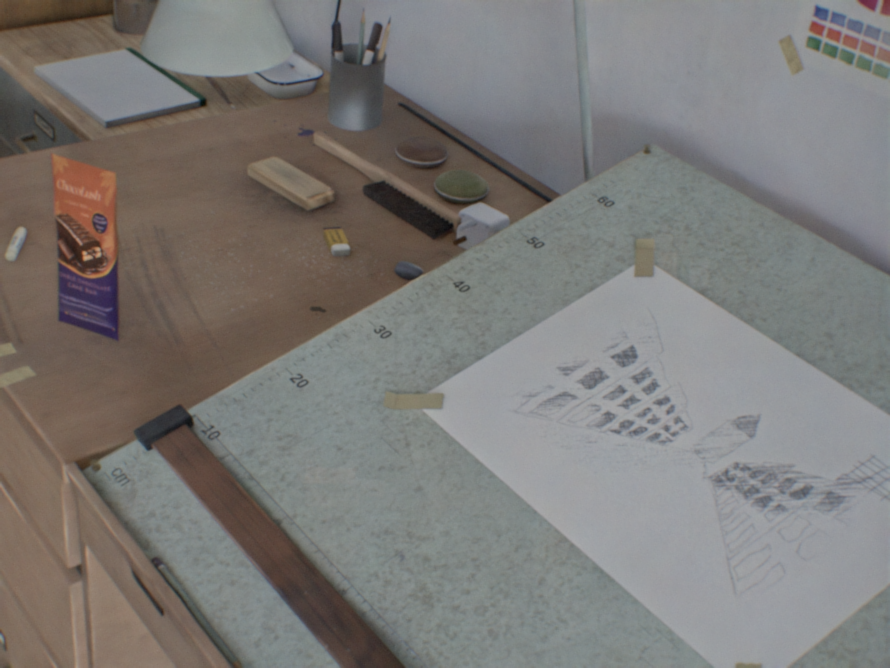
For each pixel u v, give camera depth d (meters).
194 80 2.085
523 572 1.074
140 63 2.092
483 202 1.736
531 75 1.801
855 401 1.166
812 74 1.428
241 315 1.458
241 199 1.683
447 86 1.961
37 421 1.270
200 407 1.263
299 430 1.225
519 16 1.788
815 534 1.064
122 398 1.312
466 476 1.158
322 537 1.126
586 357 1.248
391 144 1.860
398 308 1.336
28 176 1.684
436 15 1.936
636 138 1.671
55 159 1.314
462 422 1.205
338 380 1.268
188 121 1.863
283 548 1.110
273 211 1.664
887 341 1.219
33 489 1.377
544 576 1.068
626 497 1.116
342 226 1.648
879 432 1.136
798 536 1.065
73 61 2.075
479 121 1.922
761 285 1.297
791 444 1.138
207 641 1.041
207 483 1.176
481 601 1.057
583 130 1.550
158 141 1.801
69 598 1.379
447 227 1.645
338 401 1.247
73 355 1.366
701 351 1.236
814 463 1.119
